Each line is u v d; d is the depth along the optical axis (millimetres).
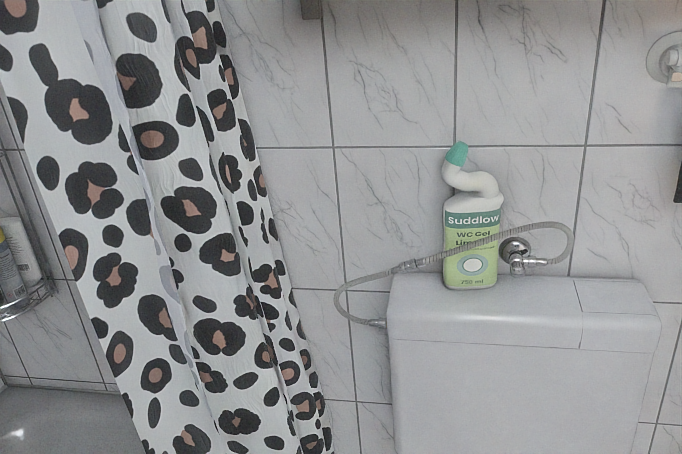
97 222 769
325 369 1293
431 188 1037
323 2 913
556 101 927
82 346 1389
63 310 1341
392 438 1365
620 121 926
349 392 1315
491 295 1030
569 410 1051
